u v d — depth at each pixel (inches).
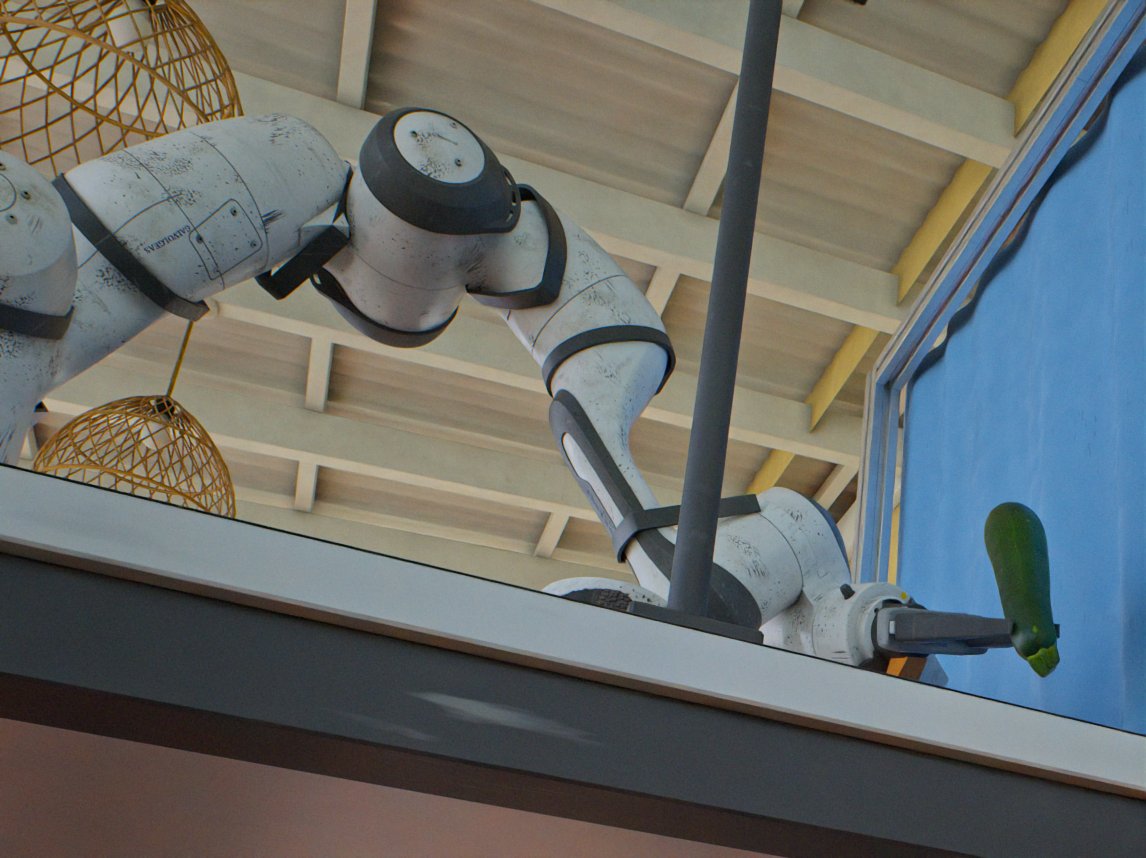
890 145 125.51
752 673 23.33
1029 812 25.26
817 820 23.38
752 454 170.85
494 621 21.70
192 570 20.00
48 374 38.84
